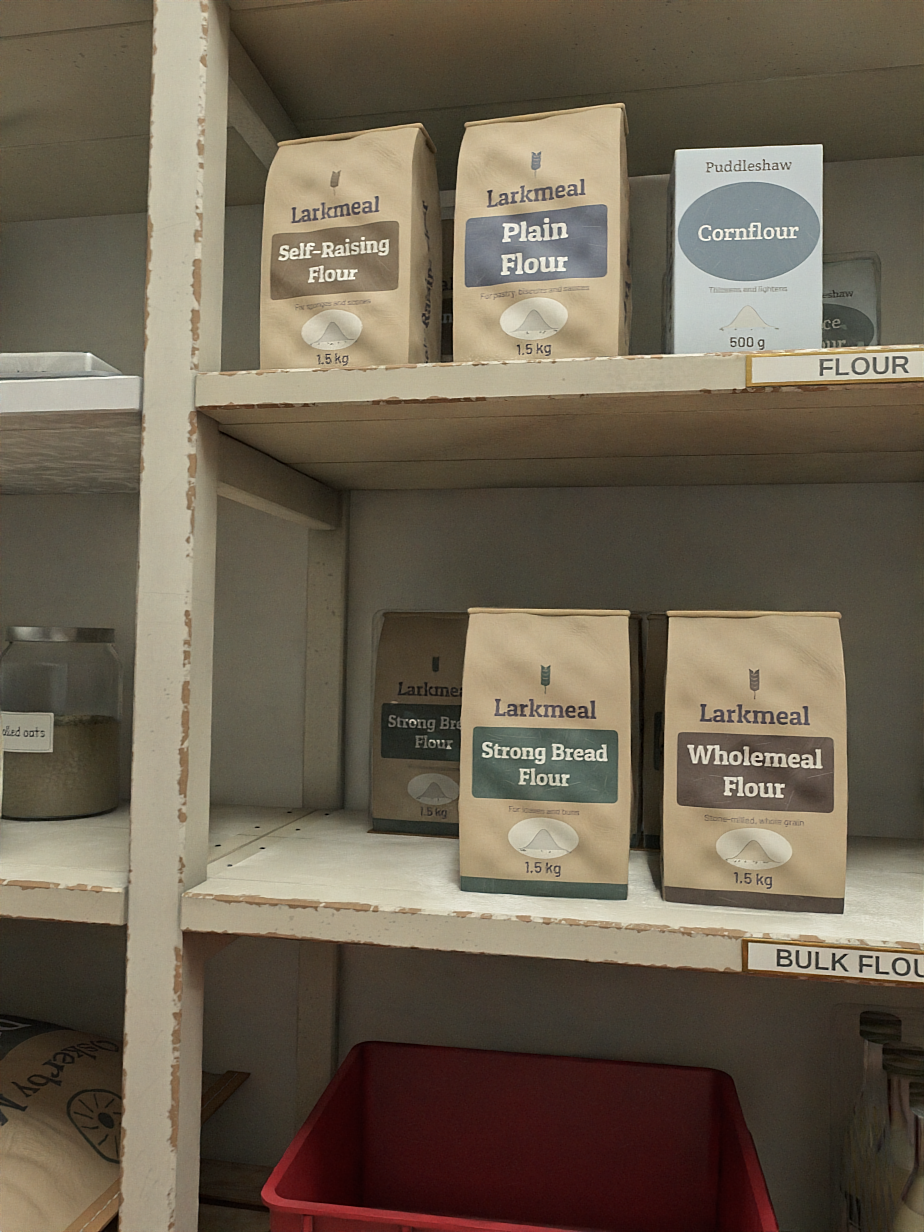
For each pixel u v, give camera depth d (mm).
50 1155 841
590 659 715
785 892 682
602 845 704
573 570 1061
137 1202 706
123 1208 708
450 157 1004
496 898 702
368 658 1101
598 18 778
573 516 1063
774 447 818
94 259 1186
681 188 698
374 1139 983
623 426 750
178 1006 707
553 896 710
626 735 706
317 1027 1071
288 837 916
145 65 852
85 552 1173
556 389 667
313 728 1085
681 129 942
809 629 700
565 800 707
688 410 696
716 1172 926
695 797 694
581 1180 950
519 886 712
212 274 749
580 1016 1041
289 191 767
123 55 838
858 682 1001
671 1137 941
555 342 714
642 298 1058
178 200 730
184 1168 718
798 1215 992
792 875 680
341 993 1092
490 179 731
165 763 715
